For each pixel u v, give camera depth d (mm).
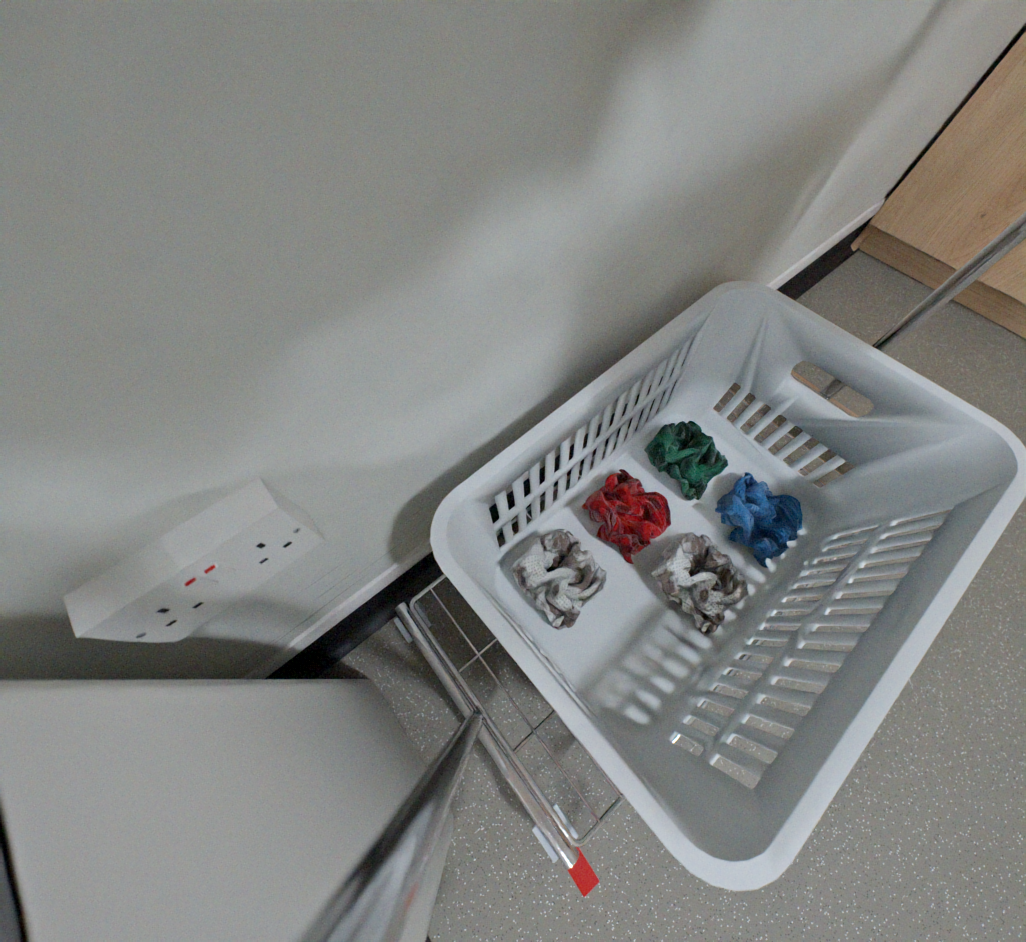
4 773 161
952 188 928
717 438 727
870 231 1097
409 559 645
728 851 304
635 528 630
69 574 265
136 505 261
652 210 400
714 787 380
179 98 149
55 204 148
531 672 348
